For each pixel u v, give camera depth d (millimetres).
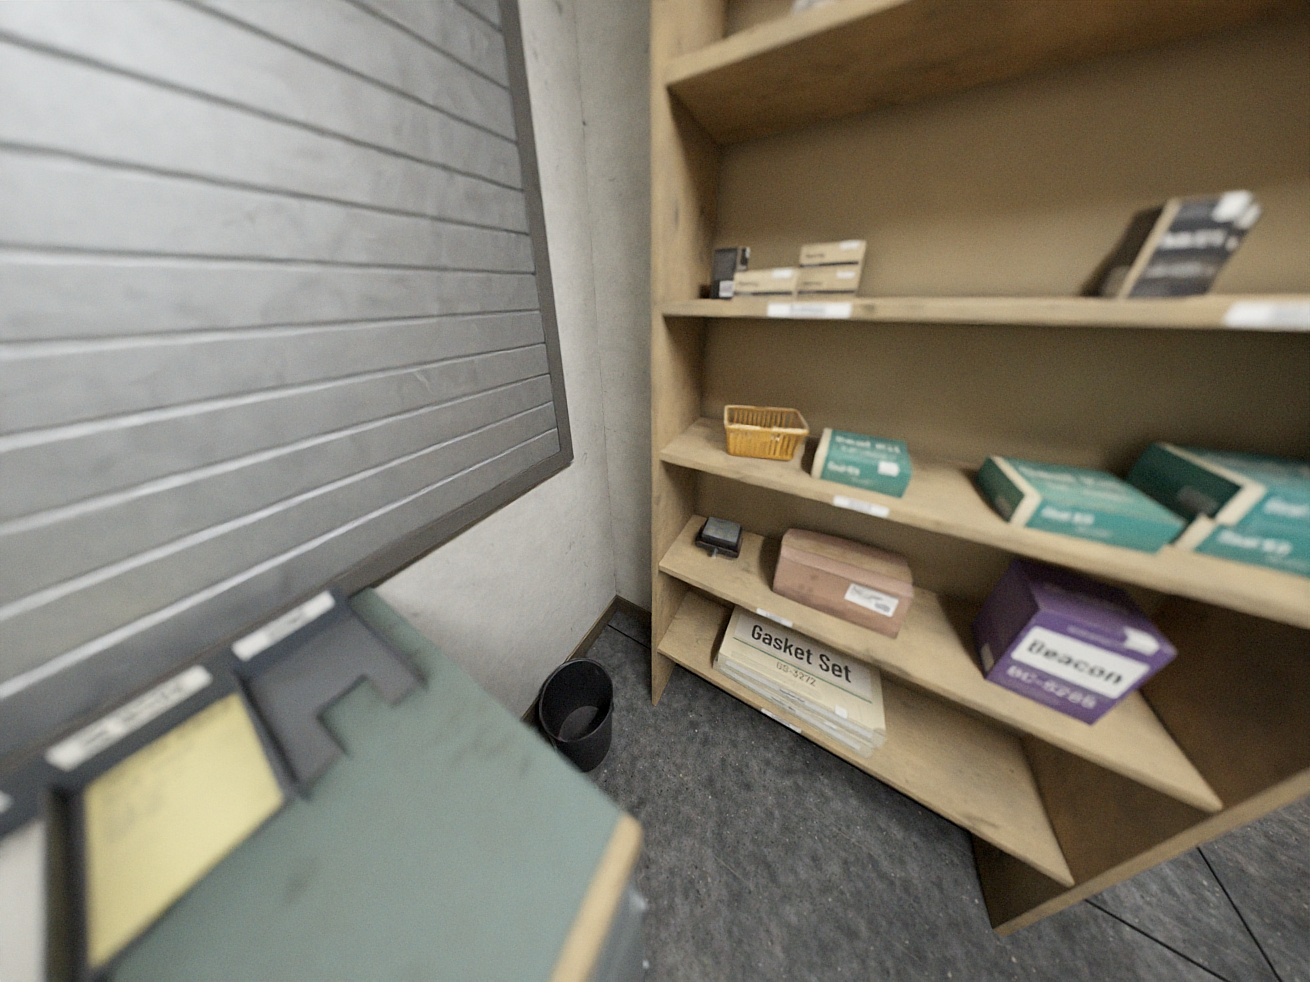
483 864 308
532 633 1091
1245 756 469
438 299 593
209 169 363
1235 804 468
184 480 393
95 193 312
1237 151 419
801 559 756
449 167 565
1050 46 421
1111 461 579
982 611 703
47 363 310
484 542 839
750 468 681
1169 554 447
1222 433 508
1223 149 423
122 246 329
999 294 571
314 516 506
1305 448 476
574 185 846
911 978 747
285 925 279
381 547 599
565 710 1197
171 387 371
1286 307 307
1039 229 522
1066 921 811
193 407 388
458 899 290
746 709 1232
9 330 293
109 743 345
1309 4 364
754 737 1154
